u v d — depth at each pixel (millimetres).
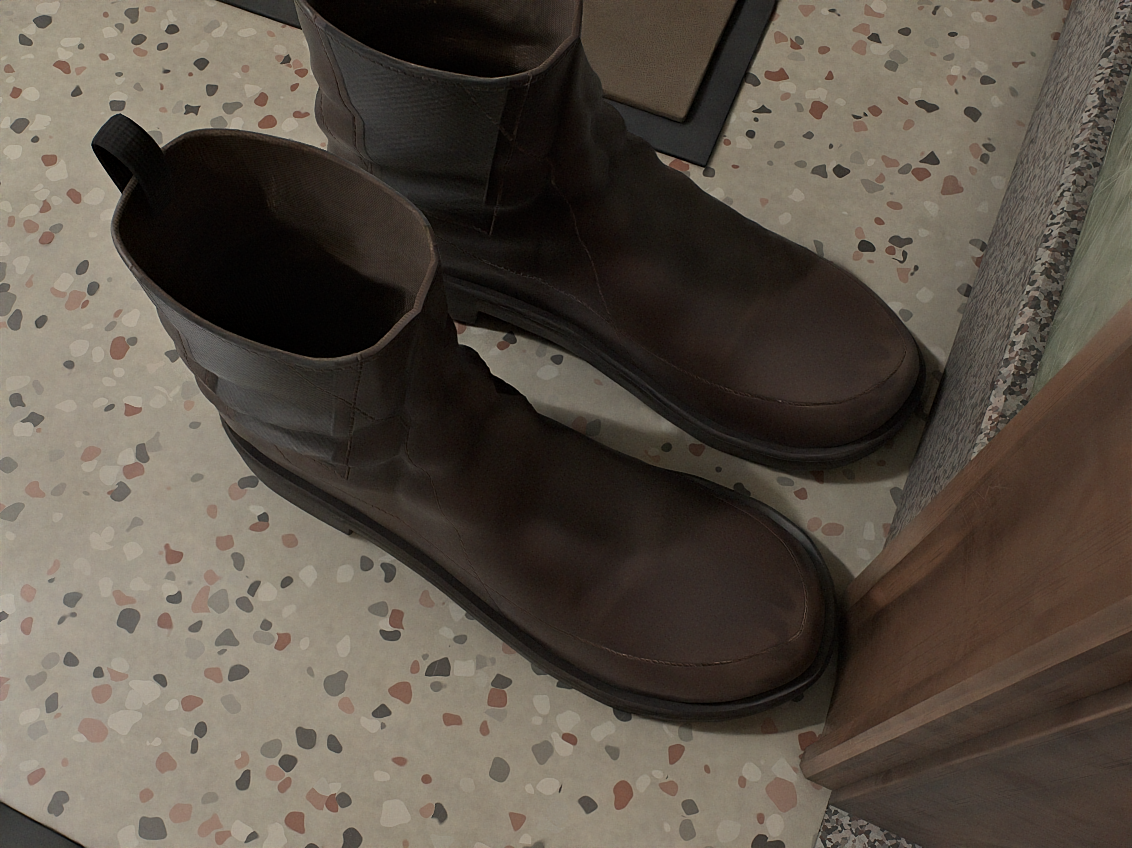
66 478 519
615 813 467
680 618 448
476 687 486
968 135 608
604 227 463
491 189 448
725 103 609
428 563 479
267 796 466
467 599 477
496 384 426
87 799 464
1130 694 231
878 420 500
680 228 484
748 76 621
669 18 624
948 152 604
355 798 467
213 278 443
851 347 493
